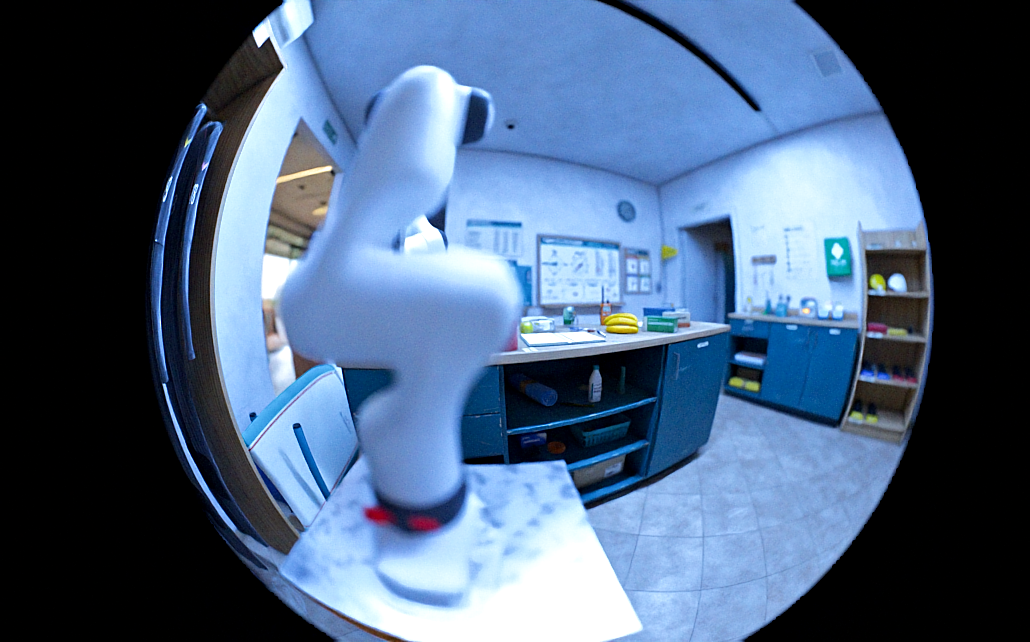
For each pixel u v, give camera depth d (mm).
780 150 1369
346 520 187
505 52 1119
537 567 185
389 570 104
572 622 90
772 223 1733
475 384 741
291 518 303
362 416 181
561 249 2900
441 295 175
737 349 2129
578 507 304
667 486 1025
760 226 1891
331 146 1387
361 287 156
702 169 2539
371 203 164
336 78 857
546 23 845
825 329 1002
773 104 938
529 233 2789
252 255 705
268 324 3488
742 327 1889
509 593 138
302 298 138
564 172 2906
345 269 154
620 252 3162
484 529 201
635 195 3280
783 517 403
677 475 1099
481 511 232
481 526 206
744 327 1865
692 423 1117
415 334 169
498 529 255
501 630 76
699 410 1129
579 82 1461
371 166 157
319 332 145
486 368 751
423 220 618
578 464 930
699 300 3345
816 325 1096
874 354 531
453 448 212
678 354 987
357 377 615
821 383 971
